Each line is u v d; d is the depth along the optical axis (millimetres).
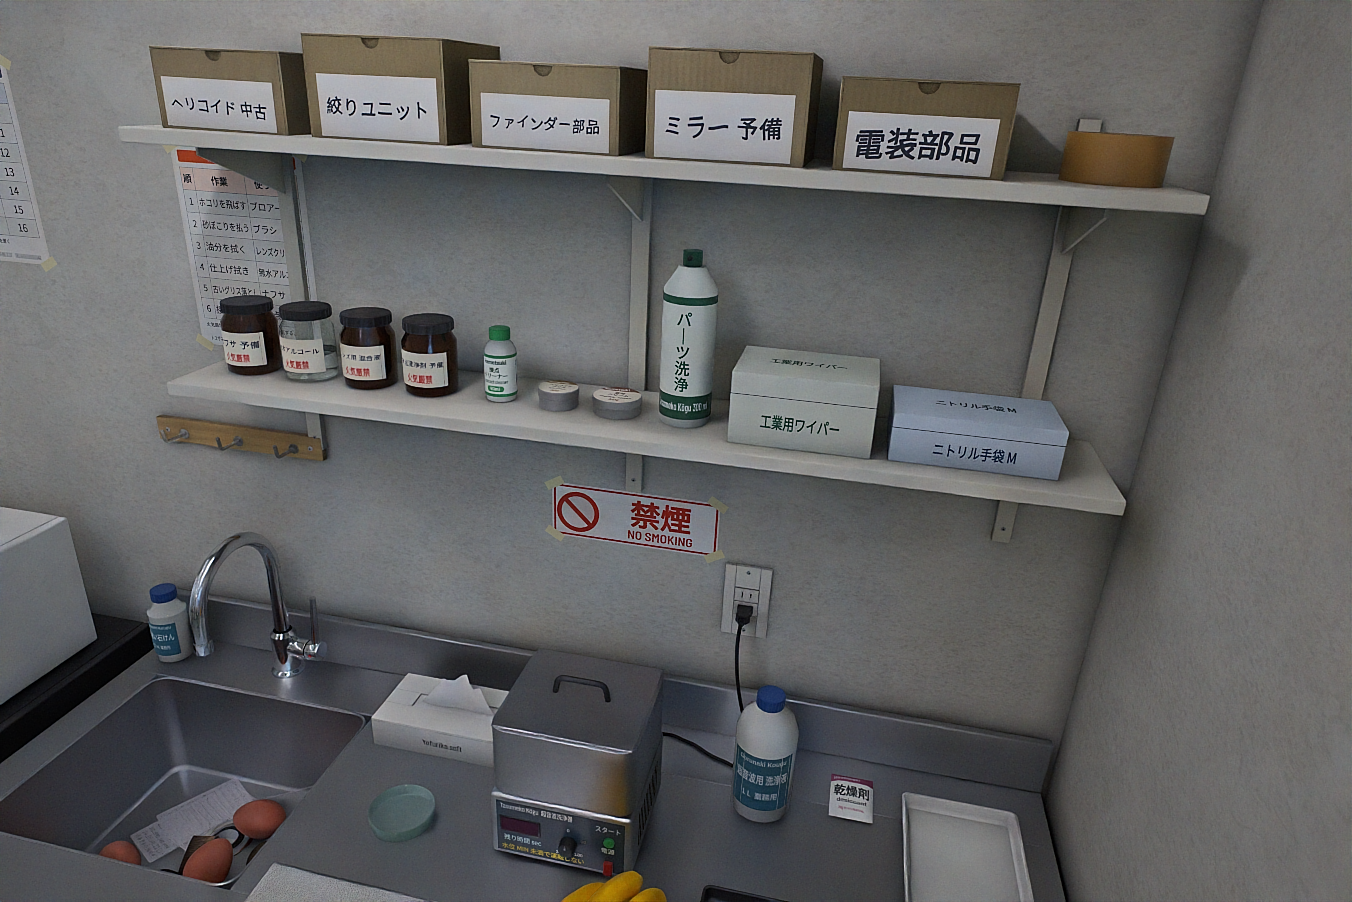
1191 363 980
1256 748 737
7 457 1539
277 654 1457
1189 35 937
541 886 1110
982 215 1048
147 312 1361
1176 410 1007
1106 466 1127
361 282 1261
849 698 1344
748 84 883
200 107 1021
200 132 1012
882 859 1174
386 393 1153
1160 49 947
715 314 1045
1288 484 739
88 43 1215
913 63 1004
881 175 870
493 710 1347
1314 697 662
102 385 1433
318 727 1423
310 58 971
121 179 1283
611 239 1157
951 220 1057
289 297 1294
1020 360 1101
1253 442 811
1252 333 841
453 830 1187
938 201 1052
